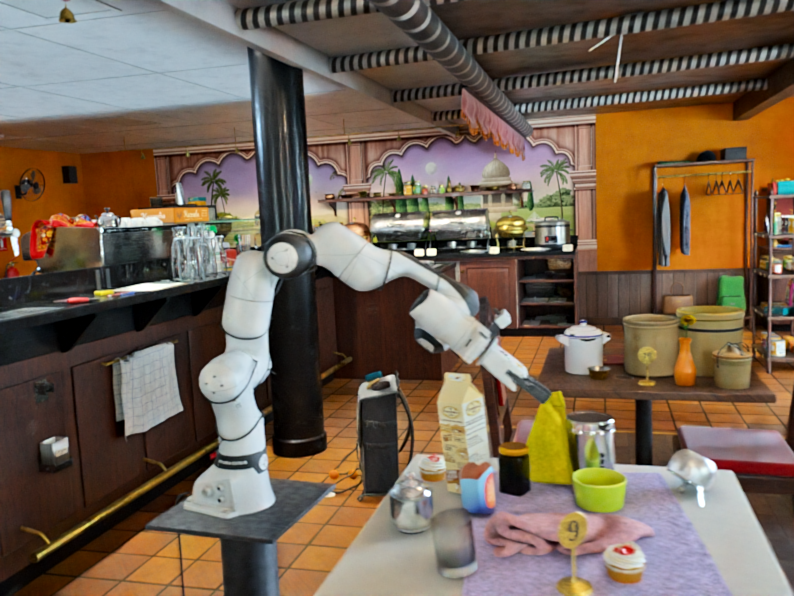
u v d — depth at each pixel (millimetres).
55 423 2963
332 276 5950
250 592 1796
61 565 3039
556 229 7621
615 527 1357
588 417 1638
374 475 3535
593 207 8083
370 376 3880
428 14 3077
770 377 5569
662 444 4158
